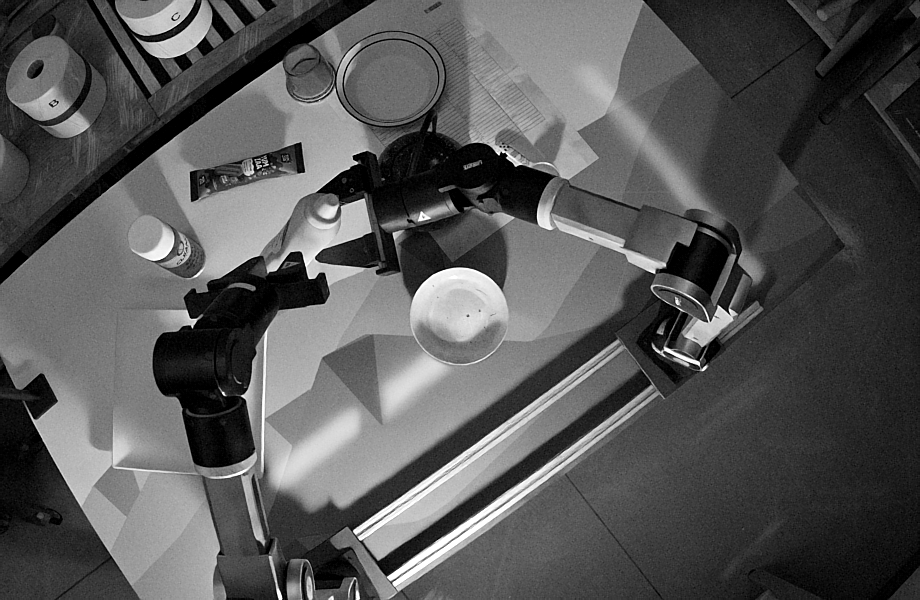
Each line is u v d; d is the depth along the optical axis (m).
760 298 1.157
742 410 1.999
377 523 1.098
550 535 1.962
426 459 1.131
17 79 1.086
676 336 0.985
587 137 1.197
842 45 1.912
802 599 1.551
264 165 1.164
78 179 1.233
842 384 2.003
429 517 1.118
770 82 2.135
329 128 1.206
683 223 0.717
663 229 0.722
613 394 1.140
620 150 1.194
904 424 1.982
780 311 2.036
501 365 1.149
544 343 1.152
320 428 1.139
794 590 1.624
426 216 0.840
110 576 1.955
